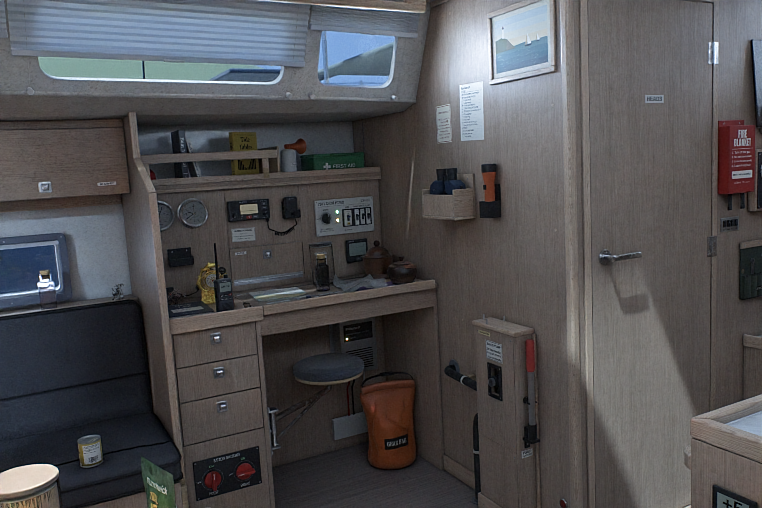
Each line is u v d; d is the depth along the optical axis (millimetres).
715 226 2504
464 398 2831
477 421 2664
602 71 2173
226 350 2506
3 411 2452
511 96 2357
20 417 2477
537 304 2361
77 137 2494
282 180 3010
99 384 2607
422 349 3050
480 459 2625
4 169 2393
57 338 2528
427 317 2980
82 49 2154
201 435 2490
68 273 2745
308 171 3065
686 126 2384
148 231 2360
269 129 3249
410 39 2748
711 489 1075
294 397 3171
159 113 2498
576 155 2159
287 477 3038
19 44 2067
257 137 3225
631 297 2330
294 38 2488
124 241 2869
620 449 2372
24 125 2420
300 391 3183
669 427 2487
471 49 2524
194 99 2435
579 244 2200
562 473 2346
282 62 2494
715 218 2500
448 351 2899
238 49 2403
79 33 2132
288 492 2895
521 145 2340
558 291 2260
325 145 3394
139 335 2673
